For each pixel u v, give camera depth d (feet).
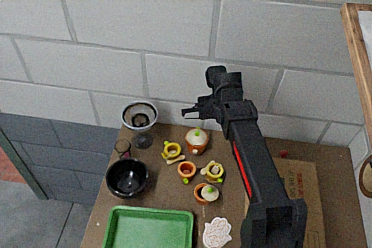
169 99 3.659
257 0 2.605
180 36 2.980
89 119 4.193
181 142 3.749
